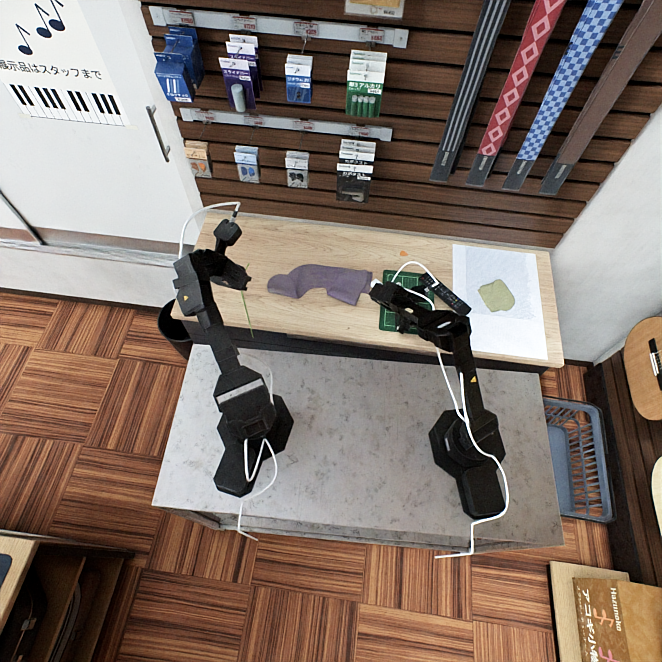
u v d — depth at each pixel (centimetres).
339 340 145.6
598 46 98.7
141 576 182.3
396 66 107.7
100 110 139.0
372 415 130.1
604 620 153.3
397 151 129.3
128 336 236.4
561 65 97.8
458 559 187.2
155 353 231.8
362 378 135.8
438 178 125.2
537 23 88.2
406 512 117.3
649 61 99.3
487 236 154.9
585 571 177.0
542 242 153.6
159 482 120.0
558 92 99.4
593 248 155.6
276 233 161.9
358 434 127.3
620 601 146.7
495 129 109.5
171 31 104.6
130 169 159.7
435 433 126.9
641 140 118.0
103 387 222.2
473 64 96.7
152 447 208.1
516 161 116.7
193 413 129.6
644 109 108.7
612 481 194.0
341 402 131.9
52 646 137.2
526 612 178.3
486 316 146.1
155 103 128.5
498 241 156.3
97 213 184.1
